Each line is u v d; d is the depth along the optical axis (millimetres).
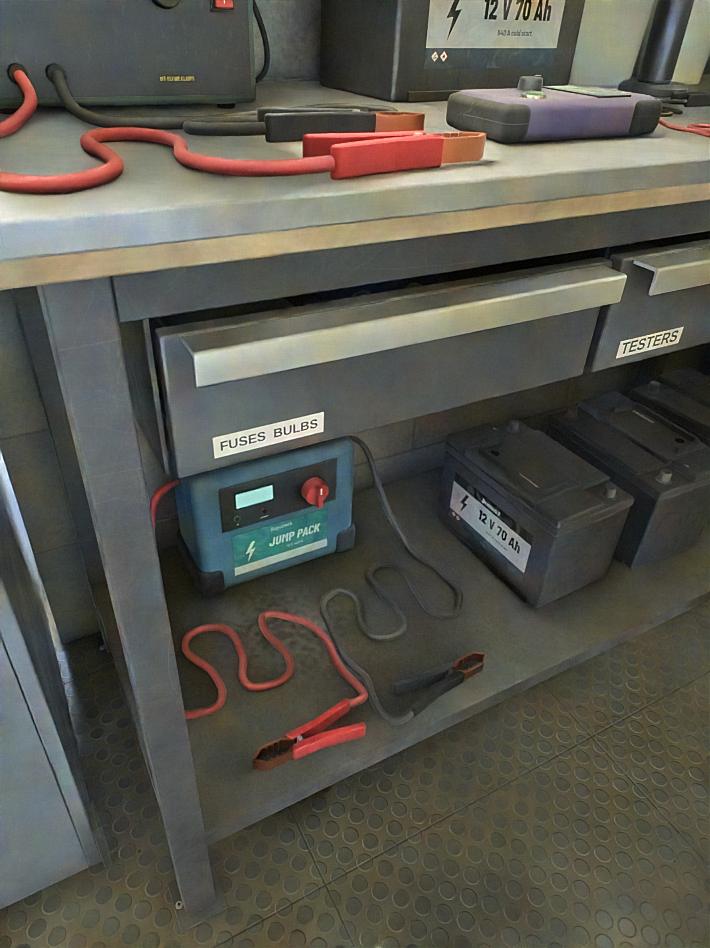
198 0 591
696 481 1120
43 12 546
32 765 767
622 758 1089
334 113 528
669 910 908
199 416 467
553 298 532
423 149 450
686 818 1012
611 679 1216
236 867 932
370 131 543
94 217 342
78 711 1124
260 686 951
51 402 918
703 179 540
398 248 491
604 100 569
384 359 519
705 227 642
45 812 821
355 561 1185
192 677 972
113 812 989
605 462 1182
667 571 1192
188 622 1057
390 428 1344
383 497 1205
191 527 1038
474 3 738
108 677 1182
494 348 571
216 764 864
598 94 572
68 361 415
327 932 872
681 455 1157
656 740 1118
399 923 883
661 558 1217
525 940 873
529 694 1183
